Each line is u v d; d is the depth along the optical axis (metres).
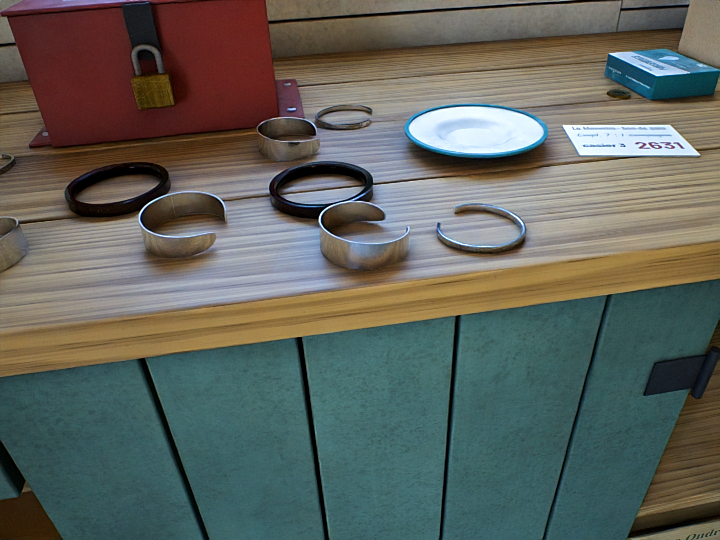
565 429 0.498
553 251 0.367
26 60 0.497
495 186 0.445
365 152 0.508
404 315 0.360
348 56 0.783
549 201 0.422
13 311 0.336
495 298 0.365
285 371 0.405
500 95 0.625
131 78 0.501
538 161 0.480
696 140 0.506
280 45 0.791
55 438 0.404
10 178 0.493
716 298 0.436
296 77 0.709
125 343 0.337
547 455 0.515
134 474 0.439
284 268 0.362
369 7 0.782
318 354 0.400
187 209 0.423
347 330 0.392
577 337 0.434
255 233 0.399
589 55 0.747
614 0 0.832
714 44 0.677
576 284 0.370
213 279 0.355
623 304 0.423
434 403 0.449
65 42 0.494
